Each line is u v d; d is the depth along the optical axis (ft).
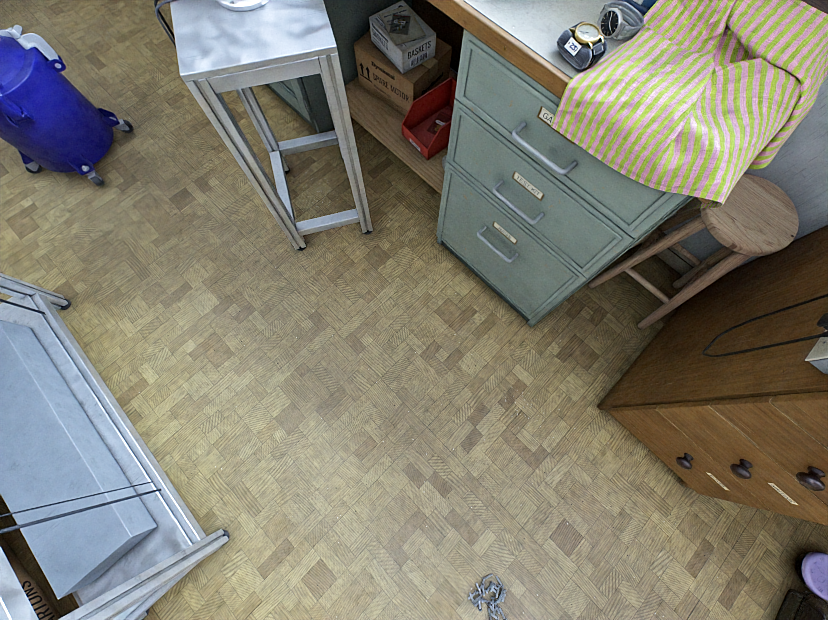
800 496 2.576
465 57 2.297
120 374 4.248
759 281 3.410
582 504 3.941
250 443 4.056
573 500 3.950
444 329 4.475
